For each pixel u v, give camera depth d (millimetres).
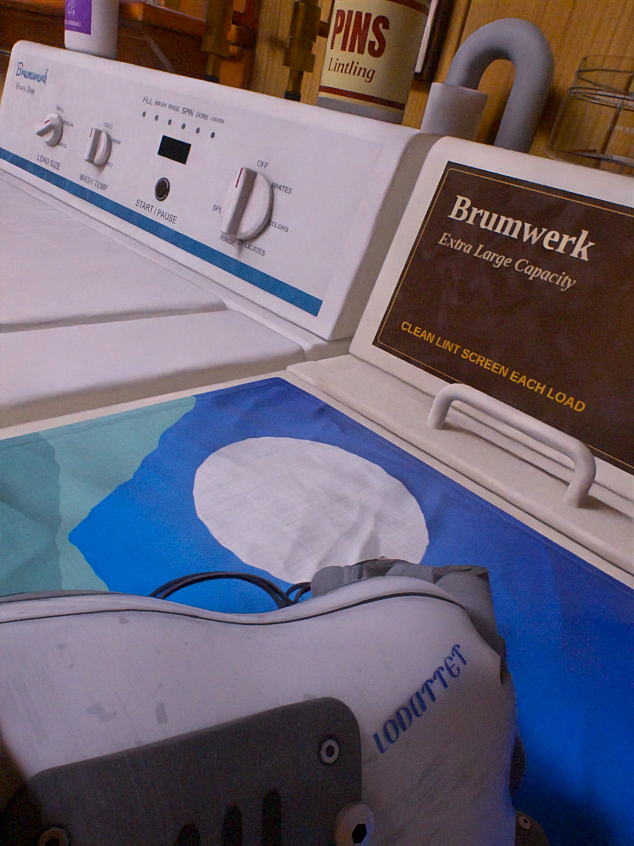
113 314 450
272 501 283
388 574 149
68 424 306
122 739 62
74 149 727
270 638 79
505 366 398
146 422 323
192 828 61
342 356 471
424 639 87
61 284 476
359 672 79
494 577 266
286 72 792
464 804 85
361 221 470
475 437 371
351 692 77
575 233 372
